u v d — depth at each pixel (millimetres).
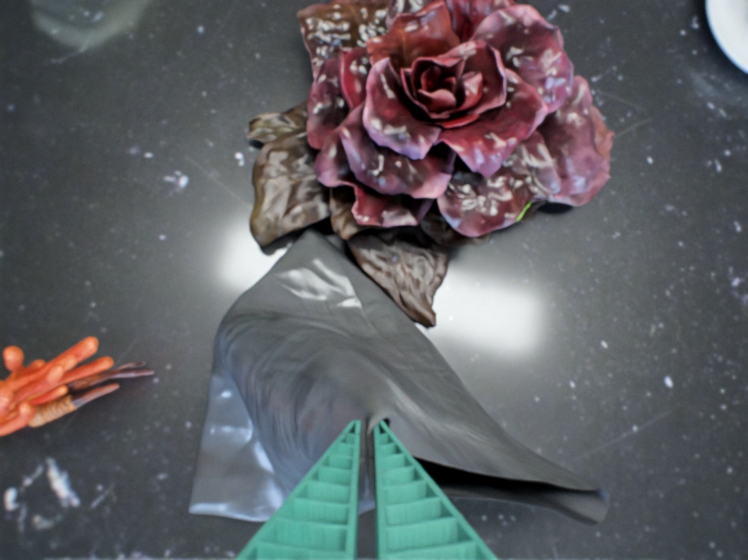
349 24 414
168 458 383
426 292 410
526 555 393
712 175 467
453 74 369
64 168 416
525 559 392
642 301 439
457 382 365
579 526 400
